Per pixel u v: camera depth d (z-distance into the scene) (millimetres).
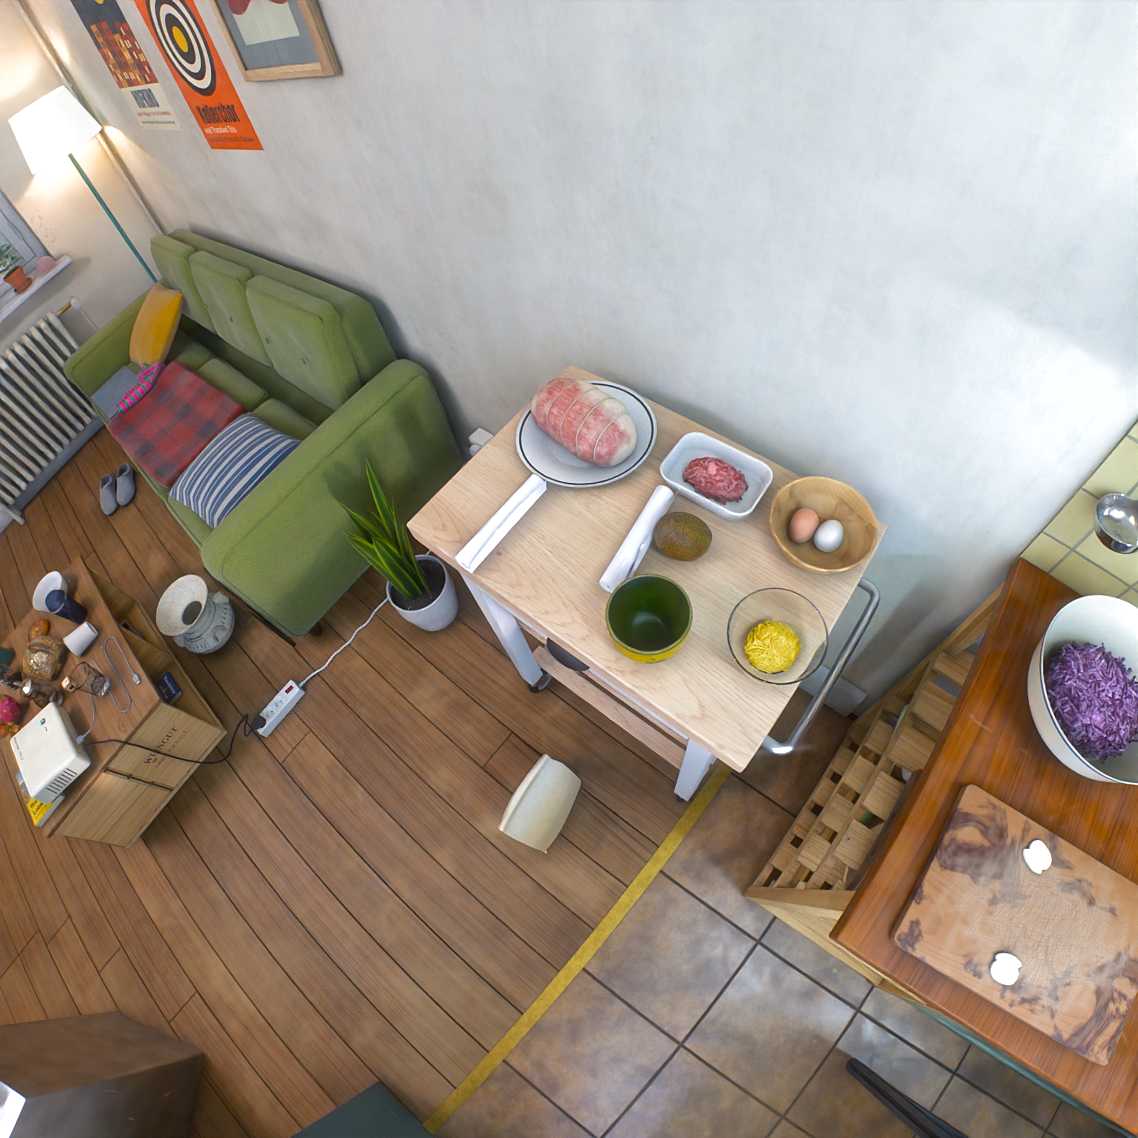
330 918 1481
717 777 1547
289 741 1767
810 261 692
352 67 896
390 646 1885
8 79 1590
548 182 874
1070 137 374
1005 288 531
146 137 1748
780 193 642
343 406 1605
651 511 912
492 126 841
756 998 1249
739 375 948
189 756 1634
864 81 468
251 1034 1322
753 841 1449
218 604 1917
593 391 958
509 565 935
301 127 1146
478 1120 1174
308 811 1647
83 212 2178
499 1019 1306
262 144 1307
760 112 571
